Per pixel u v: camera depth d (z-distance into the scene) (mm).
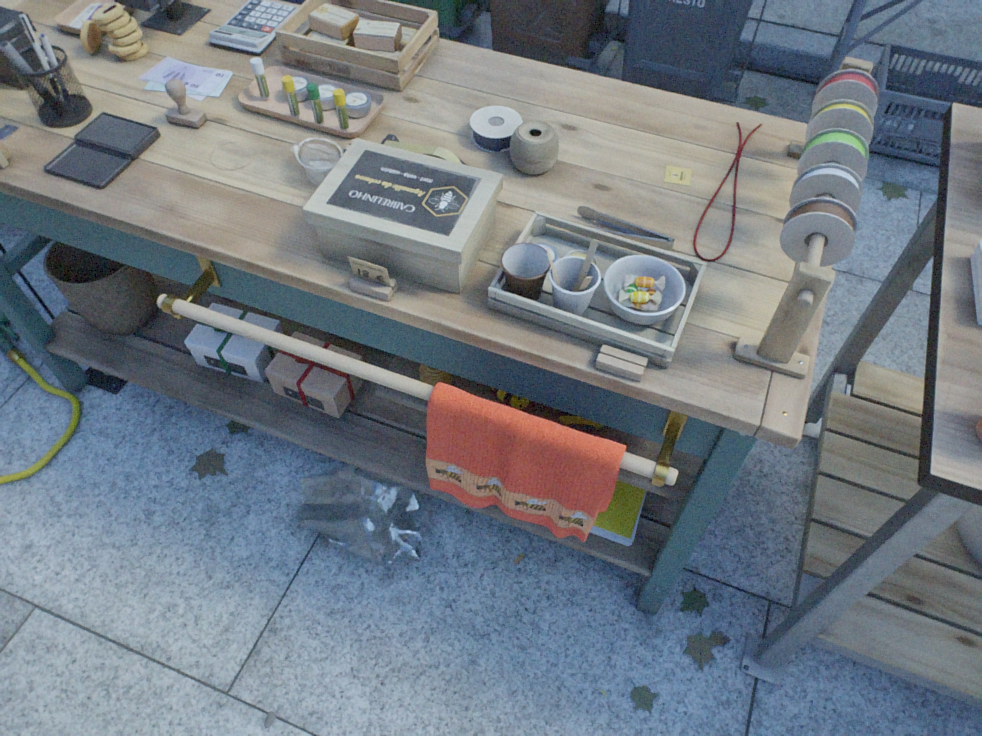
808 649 1516
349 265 1036
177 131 1209
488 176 1014
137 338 1727
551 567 1611
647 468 955
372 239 969
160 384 1651
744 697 1460
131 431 1799
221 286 1206
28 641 1506
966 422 836
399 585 1583
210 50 1349
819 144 950
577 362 941
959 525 1390
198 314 1099
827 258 903
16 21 1215
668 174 1160
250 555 1618
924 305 2073
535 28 2553
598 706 1447
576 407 1083
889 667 1277
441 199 985
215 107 1248
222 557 1614
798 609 1295
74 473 1731
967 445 819
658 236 1062
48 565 1600
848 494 1437
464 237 943
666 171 1164
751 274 1036
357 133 1194
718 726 1429
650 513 1482
